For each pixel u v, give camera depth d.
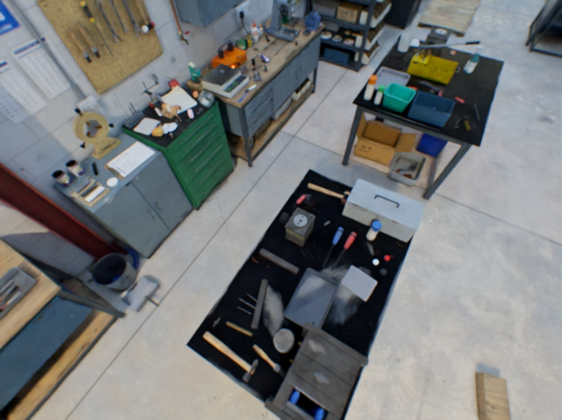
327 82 4.077
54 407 1.991
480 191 2.986
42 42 1.561
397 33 4.832
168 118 2.255
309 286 1.569
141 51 2.093
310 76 4.162
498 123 3.564
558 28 4.634
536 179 3.067
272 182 3.079
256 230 2.754
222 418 1.947
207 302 2.380
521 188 3.003
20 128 1.663
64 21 1.610
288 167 3.195
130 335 2.244
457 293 2.401
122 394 2.029
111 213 1.961
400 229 1.641
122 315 2.293
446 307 2.339
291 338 1.344
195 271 2.531
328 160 3.248
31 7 1.476
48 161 1.877
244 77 2.545
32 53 1.558
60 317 1.730
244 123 2.653
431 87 2.559
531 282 2.447
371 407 1.974
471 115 2.344
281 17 2.950
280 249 1.695
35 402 1.893
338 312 1.492
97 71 1.884
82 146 1.945
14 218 1.847
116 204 1.965
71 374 2.100
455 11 5.060
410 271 2.512
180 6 2.188
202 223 2.803
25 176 1.797
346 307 1.506
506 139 3.407
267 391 1.303
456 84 2.581
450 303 2.357
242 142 3.226
